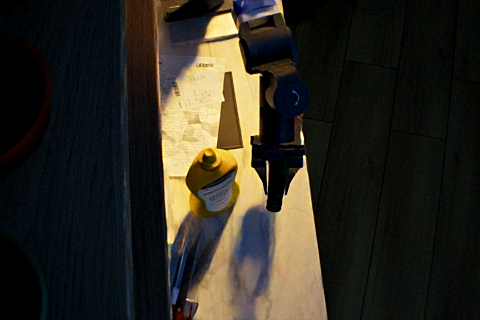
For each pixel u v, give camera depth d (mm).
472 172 2550
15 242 590
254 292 1444
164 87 1647
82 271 618
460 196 2512
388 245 2443
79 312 603
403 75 2727
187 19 1714
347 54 2771
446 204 2501
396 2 2875
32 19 735
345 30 2819
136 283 971
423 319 2330
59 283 614
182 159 1570
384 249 2437
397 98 2685
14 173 659
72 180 655
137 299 962
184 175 1548
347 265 2416
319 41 2799
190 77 1656
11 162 641
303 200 1526
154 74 1111
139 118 1079
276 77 1189
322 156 2589
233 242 1490
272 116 1270
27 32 728
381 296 2368
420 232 2459
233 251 1482
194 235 1498
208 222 1509
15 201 647
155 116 1080
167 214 1430
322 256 2432
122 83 699
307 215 1511
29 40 723
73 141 672
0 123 673
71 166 661
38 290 580
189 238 1495
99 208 643
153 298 962
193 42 1693
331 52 2776
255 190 1538
